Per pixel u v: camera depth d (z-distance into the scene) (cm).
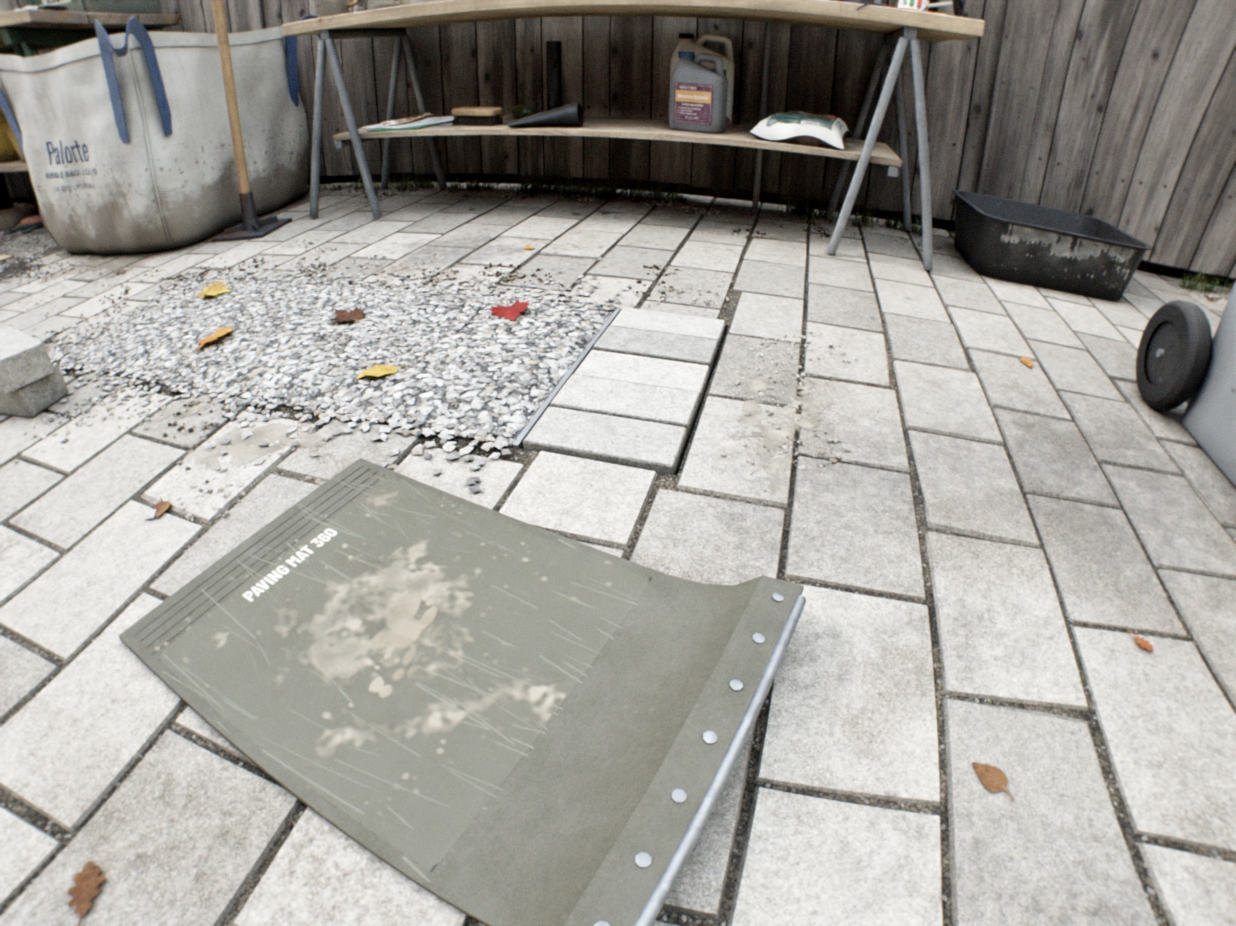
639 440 85.6
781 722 51.1
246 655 54.4
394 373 101.1
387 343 110.8
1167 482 78.2
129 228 169.7
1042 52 151.0
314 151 186.0
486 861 40.0
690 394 95.7
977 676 53.5
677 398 94.7
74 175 164.1
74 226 174.5
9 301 148.5
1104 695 50.0
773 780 46.5
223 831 40.6
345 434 88.1
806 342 113.9
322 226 189.9
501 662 55.6
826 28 169.1
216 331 116.0
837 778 46.2
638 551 69.2
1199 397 87.6
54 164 164.0
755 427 89.9
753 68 182.4
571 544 68.7
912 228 190.8
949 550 68.1
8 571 61.8
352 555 66.5
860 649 57.3
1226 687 49.3
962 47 159.3
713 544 70.0
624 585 63.7
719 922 37.4
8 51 231.6
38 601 58.5
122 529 69.6
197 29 220.3
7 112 161.2
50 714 47.1
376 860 40.4
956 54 161.0
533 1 146.2
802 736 49.8
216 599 60.0
